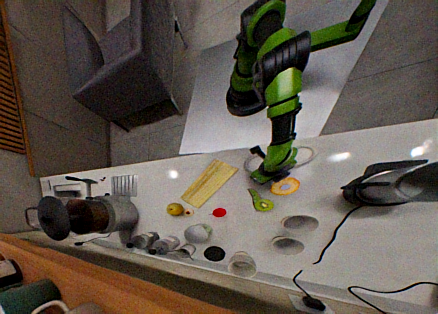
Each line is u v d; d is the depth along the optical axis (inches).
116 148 75.45
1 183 45.98
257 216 22.70
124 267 25.56
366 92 34.94
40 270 12.70
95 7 58.17
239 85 19.15
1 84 41.24
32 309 9.91
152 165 29.68
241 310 15.66
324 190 18.50
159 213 31.45
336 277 19.79
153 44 35.13
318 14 17.96
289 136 12.82
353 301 17.10
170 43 40.90
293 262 21.77
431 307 16.29
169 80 43.55
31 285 10.95
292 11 37.65
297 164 18.71
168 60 41.34
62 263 10.81
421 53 30.59
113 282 8.37
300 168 19.13
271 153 13.97
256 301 17.20
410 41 30.89
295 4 37.17
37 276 13.42
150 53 34.89
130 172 32.79
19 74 44.24
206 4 45.57
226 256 26.45
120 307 7.96
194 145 28.37
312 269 20.86
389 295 17.79
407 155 15.02
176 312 6.17
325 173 18.13
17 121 45.92
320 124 19.87
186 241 29.76
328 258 19.76
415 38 30.55
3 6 39.03
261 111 22.51
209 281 21.49
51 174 56.69
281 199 20.80
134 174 32.37
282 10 11.75
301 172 19.17
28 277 14.82
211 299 17.38
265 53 10.44
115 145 75.33
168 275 23.03
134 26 32.49
